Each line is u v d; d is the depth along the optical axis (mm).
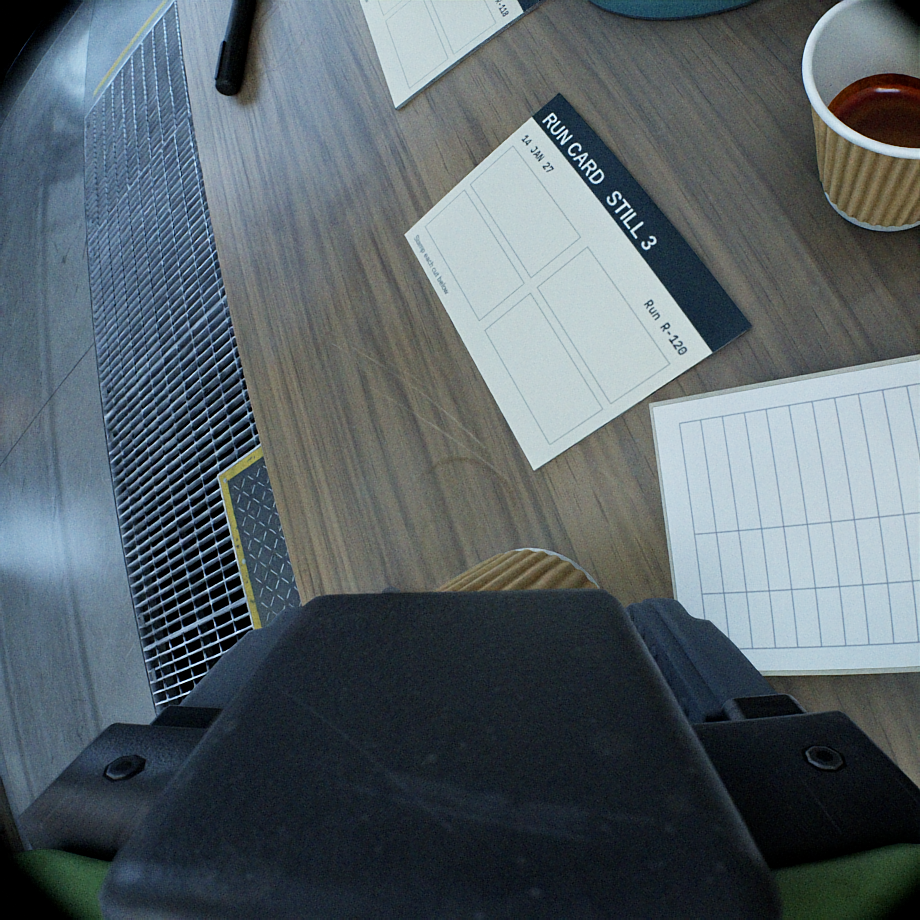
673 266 215
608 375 225
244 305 354
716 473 196
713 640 94
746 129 205
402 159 294
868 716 171
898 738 165
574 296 235
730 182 207
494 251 257
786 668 179
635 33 231
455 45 280
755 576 187
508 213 255
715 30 212
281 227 342
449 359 268
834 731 58
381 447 286
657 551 212
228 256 368
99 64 2767
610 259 228
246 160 369
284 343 330
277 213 345
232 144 381
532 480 241
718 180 210
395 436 282
